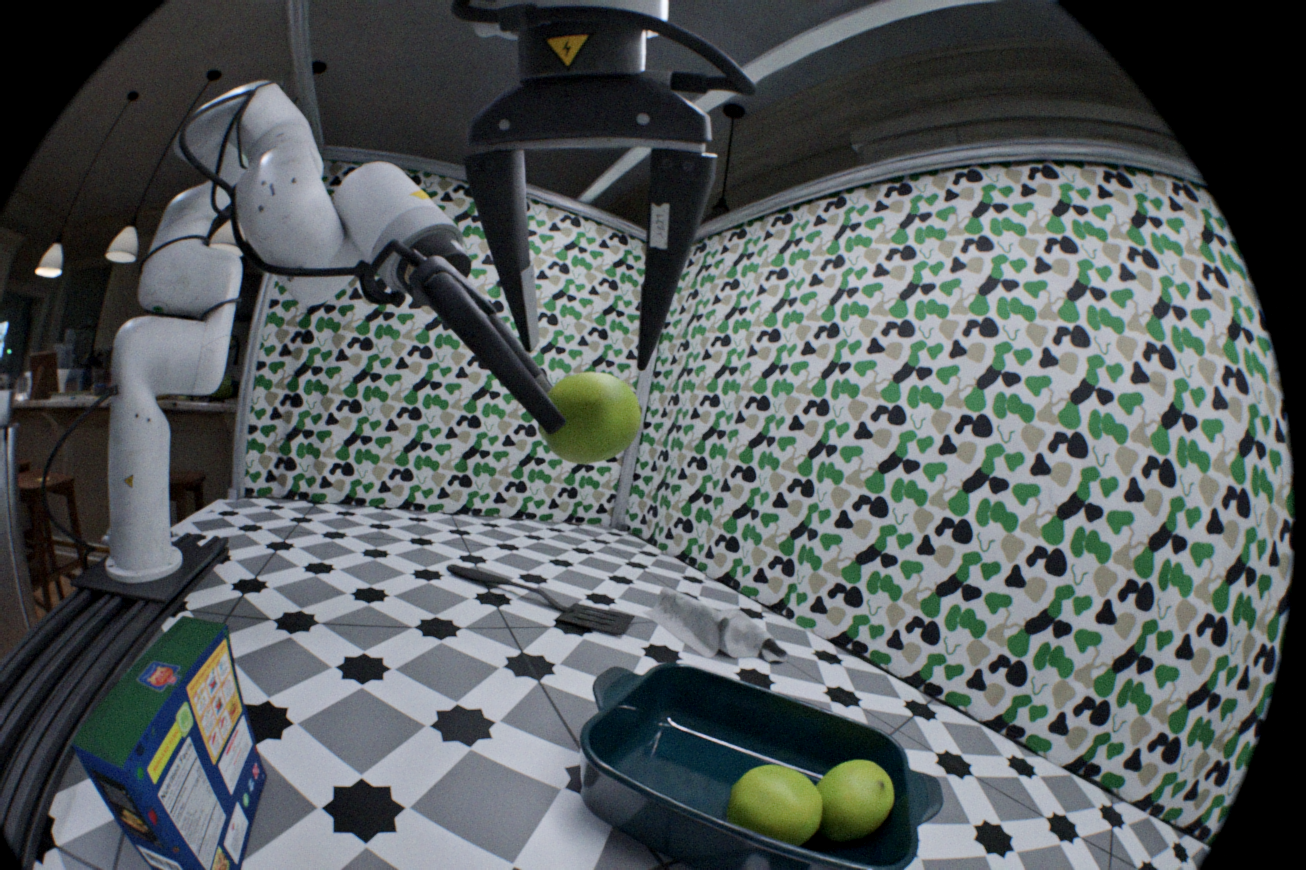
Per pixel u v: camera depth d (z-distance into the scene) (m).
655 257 0.178
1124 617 0.231
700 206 0.153
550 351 1.127
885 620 0.603
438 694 0.366
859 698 0.481
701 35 0.966
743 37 0.917
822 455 0.737
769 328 0.862
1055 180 0.224
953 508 0.501
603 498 1.321
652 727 0.371
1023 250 0.337
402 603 0.532
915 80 0.749
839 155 1.342
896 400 0.600
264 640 0.345
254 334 0.711
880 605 0.616
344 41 0.806
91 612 0.186
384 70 1.154
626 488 1.313
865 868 0.151
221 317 0.317
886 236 0.571
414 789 0.244
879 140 0.888
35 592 0.540
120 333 0.202
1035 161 0.241
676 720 0.385
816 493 0.746
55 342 1.254
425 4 0.711
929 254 0.502
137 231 1.589
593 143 0.142
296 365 0.816
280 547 0.591
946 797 0.271
